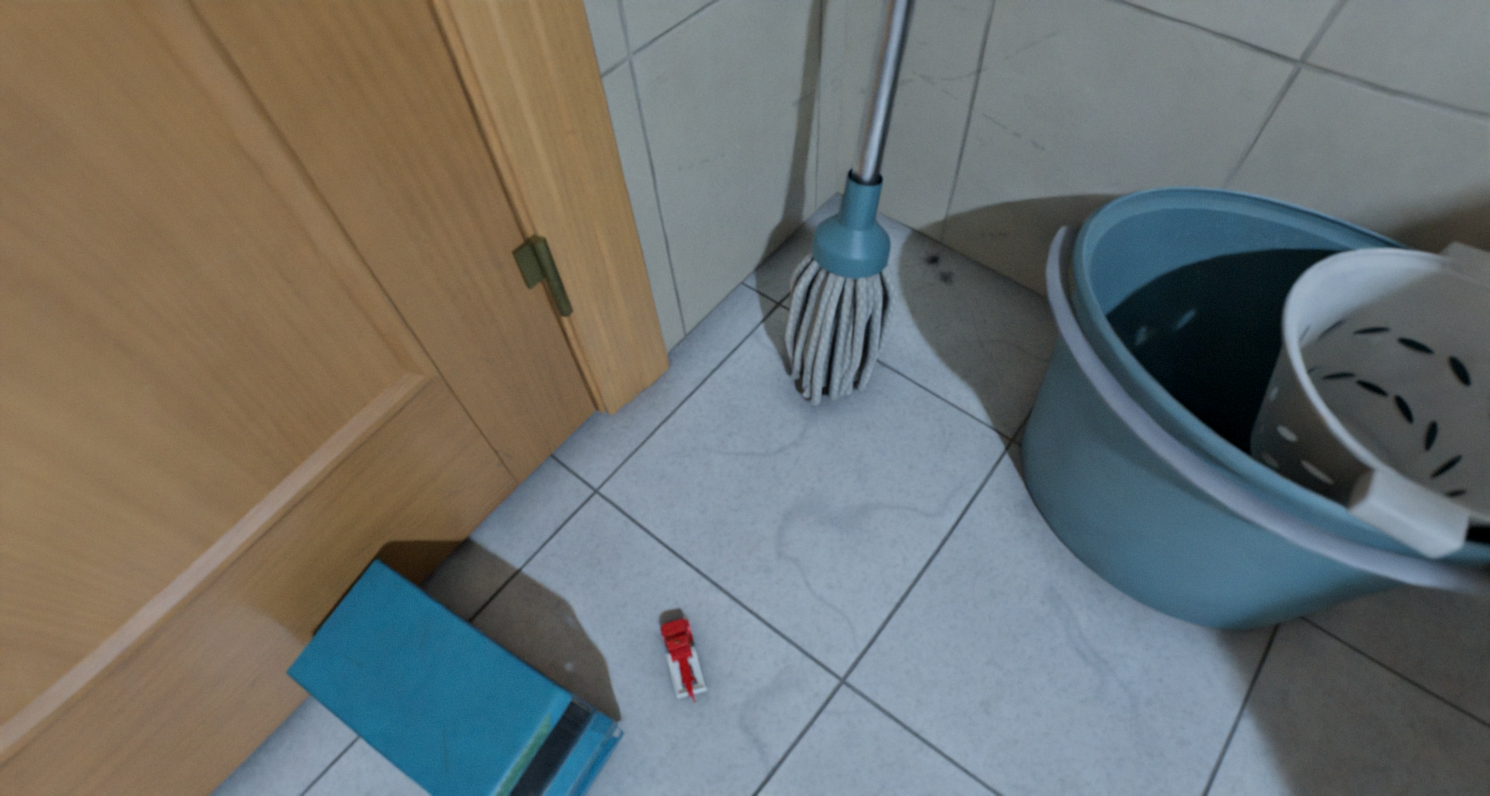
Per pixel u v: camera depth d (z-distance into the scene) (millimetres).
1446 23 415
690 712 605
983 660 610
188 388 395
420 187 446
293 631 560
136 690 460
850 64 760
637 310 689
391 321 483
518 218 533
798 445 736
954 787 557
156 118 313
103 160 304
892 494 700
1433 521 353
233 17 309
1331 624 596
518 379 631
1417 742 541
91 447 365
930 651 618
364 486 545
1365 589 464
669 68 561
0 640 378
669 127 601
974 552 663
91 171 303
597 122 514
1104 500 559
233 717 551
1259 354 612
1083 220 705
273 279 405
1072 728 572
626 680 623
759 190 774
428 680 502
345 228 418
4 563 359
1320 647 586
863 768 571
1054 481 624
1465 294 448
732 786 571
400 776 587
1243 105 522
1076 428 554
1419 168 472
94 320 335
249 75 328
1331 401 533
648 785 575
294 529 508
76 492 370
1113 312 632
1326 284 458
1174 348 659
